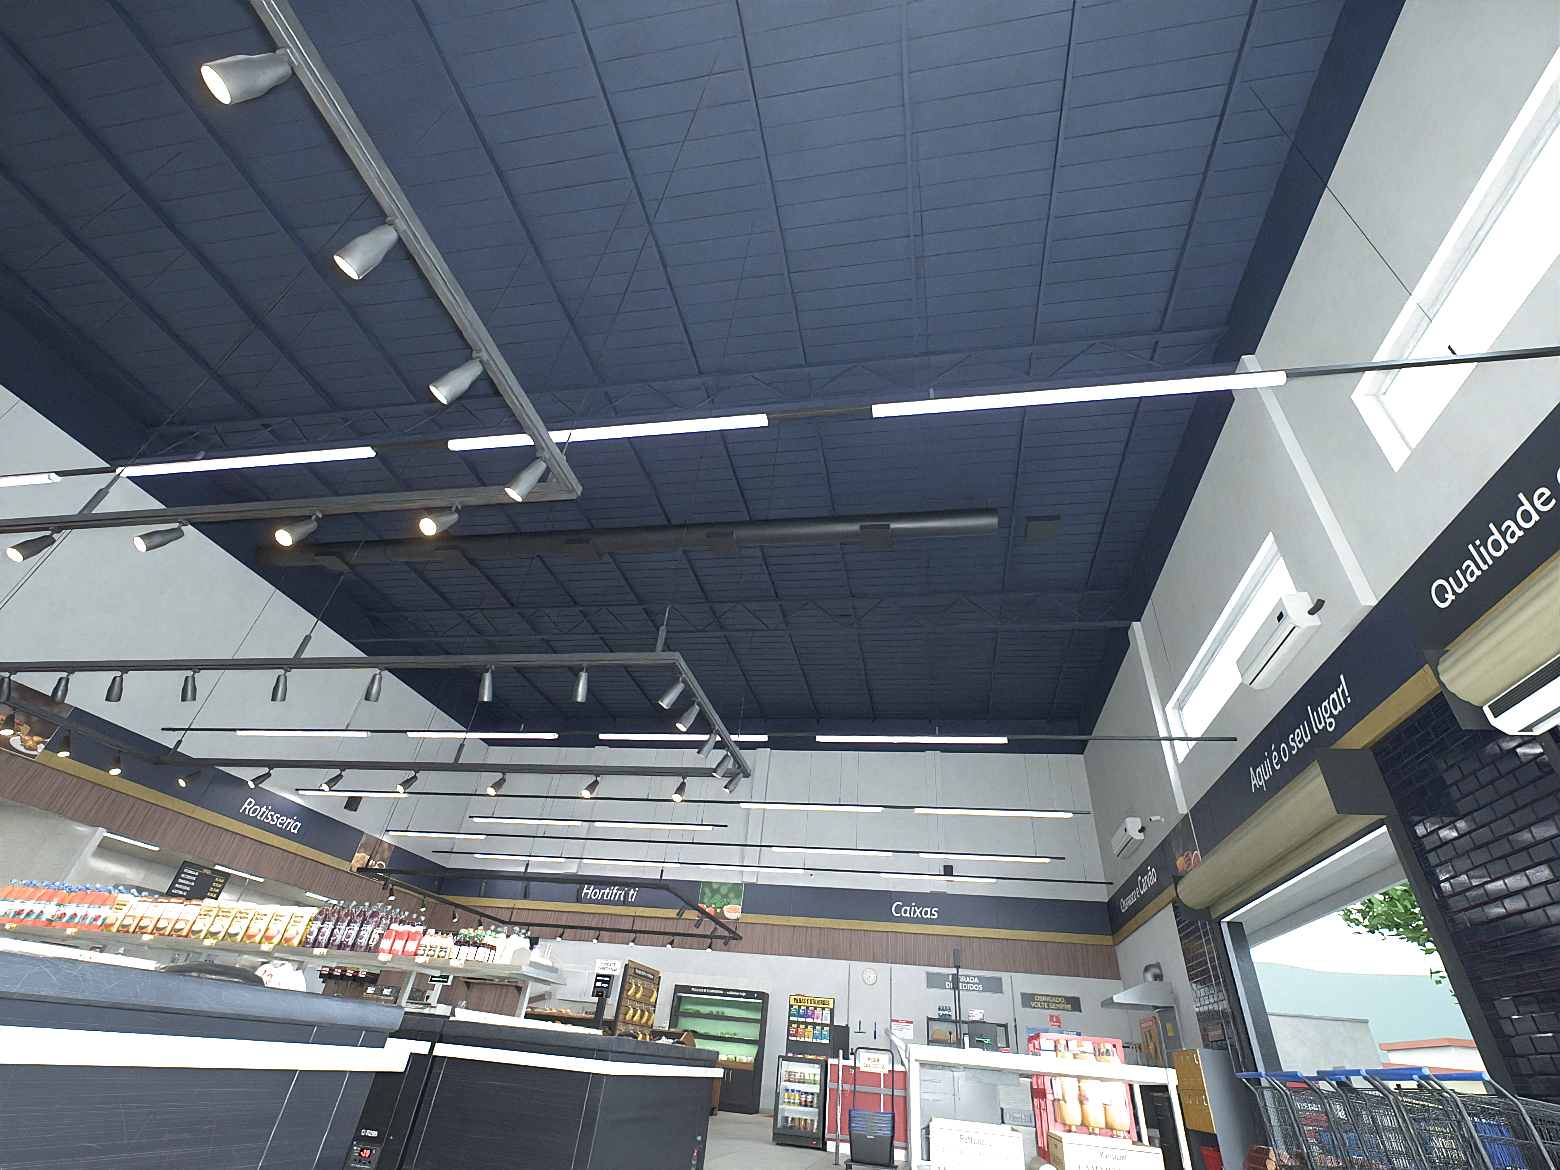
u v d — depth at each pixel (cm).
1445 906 479.0
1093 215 701.2
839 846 1574.6
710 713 480.4
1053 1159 247.7
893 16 583.3
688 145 679.5
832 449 995.7
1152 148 648.6
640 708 1806.2
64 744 617.0
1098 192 683.0
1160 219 700.1
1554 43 375.3
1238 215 690.7
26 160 749.3
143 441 1051.6
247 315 879.9
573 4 589.9
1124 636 1230.9
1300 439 639.6
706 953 1492.0
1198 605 892.8
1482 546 430.0
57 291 884.7
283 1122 153.4
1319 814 577.2
